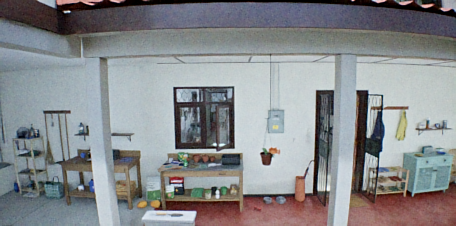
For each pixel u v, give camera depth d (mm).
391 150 4419
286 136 4389
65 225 3299
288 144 4404
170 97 4318
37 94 4310
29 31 1428
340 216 2236
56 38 1723
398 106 4318
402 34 2012
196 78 4285
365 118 4342
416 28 1771
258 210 3978
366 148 4280
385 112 4345
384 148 4414
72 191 4106
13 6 1210
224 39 2063
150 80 4288
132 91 4307
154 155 4425
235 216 3789
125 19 1768
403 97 4316
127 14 1765
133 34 2057
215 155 4404
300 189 4236
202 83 4293
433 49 2065
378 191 4265
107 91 2245
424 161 4023
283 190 4492
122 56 2128
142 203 3998
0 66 3384
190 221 2197
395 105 4332
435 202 3792
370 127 4149
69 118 4357
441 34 1773
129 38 2060
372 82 4290
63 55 1890
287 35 2059
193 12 1765
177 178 4101
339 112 2155
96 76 2103
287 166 4446
